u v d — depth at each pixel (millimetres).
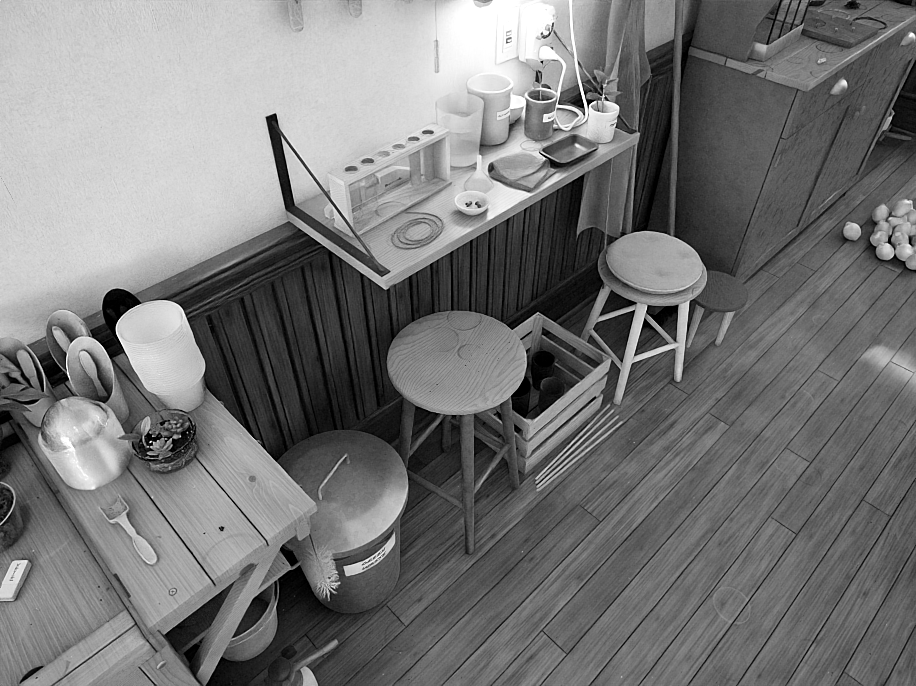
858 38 2115
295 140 1293
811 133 2234
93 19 948
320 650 1428
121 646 845
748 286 2672
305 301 1517
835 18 2244
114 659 833
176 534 936
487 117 1499
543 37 1571
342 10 1222
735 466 2051
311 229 1315
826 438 2129
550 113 1527
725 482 2010
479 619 1713
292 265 1423
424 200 1385
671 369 2345
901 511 1939
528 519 1920
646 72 1970
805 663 1636
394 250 1261
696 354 2398
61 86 962
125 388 1131
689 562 1825
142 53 1017
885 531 1893
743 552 1847
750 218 2273
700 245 2473
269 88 1197
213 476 1005
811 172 2481
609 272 2016
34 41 911
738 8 1962
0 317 1066
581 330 2488
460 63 1501
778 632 1690
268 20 1132
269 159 1273
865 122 2673
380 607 1735
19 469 1059
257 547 922
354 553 1431
